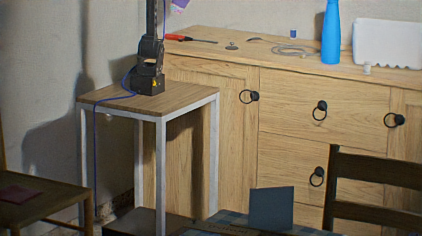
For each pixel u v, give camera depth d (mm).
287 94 4168
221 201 4429
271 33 4638
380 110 3992
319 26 4520
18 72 4280
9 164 4313
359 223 4139
